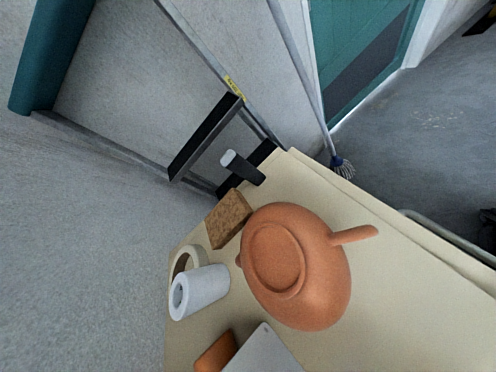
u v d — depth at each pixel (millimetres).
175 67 331
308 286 74
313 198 150
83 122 320
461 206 492
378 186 687
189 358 161
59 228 209
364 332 87
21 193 206
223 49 349
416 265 85
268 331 116
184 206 476
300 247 82
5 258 156
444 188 538
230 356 114
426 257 84
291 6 349
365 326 88
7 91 241
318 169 173
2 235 166
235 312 150
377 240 103
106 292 196
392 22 612
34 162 247
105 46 261
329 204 137
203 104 420
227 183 525
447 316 71
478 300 67
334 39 550
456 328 68
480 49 639
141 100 344
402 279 87
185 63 335
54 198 232
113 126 353
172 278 222
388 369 75
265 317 129
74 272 188
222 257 198
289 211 107
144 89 332
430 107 678
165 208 406
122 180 366
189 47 318
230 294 164
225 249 202
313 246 83
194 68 349
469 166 518
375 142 782
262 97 493
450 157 562
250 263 100
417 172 612
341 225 122
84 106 303
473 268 78
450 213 502
